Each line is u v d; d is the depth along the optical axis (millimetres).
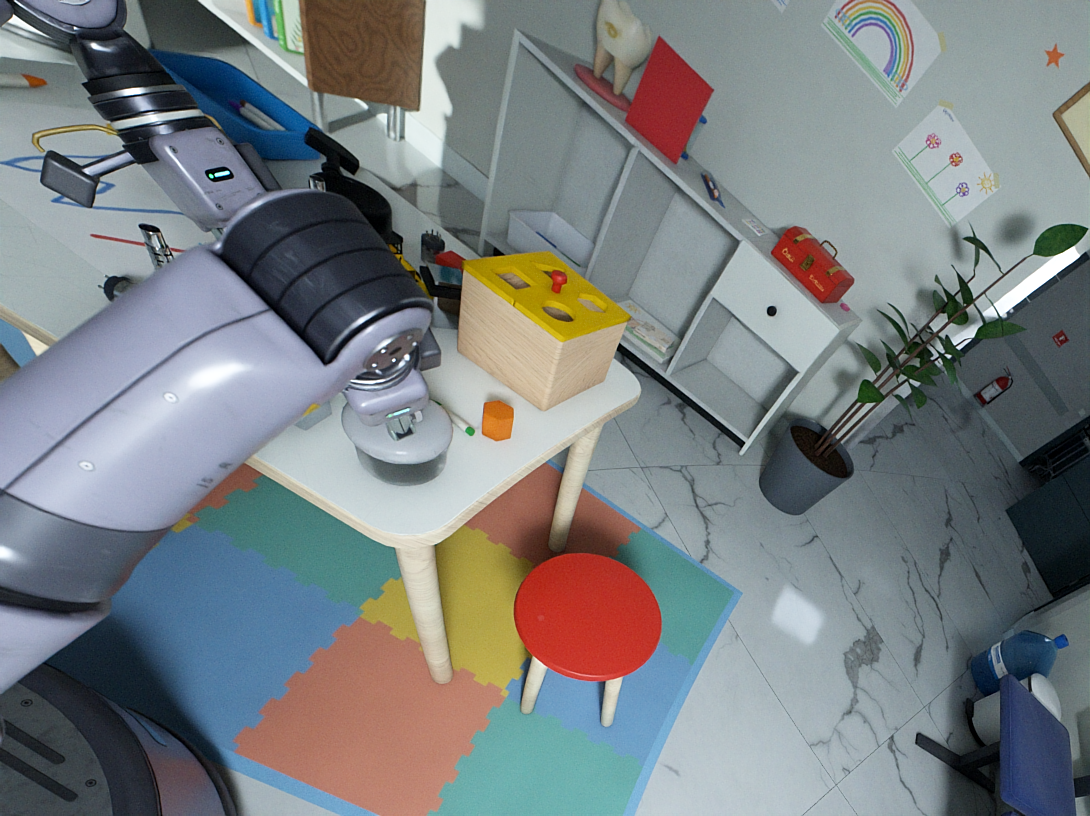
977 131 693
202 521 255
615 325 416
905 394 1435
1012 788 1247
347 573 437
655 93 474
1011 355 3932
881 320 1195
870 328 1219
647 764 877
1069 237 694
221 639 279
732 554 1241
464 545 623
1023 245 964
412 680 518
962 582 2450
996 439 4638
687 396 1196
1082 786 1645
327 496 214
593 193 713
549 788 692
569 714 760
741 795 1052
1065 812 1463
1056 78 567
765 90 583
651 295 1021
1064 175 775
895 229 936
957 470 3111
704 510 1192
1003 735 1350
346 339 86
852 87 597
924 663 1883
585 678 588
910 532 2176
